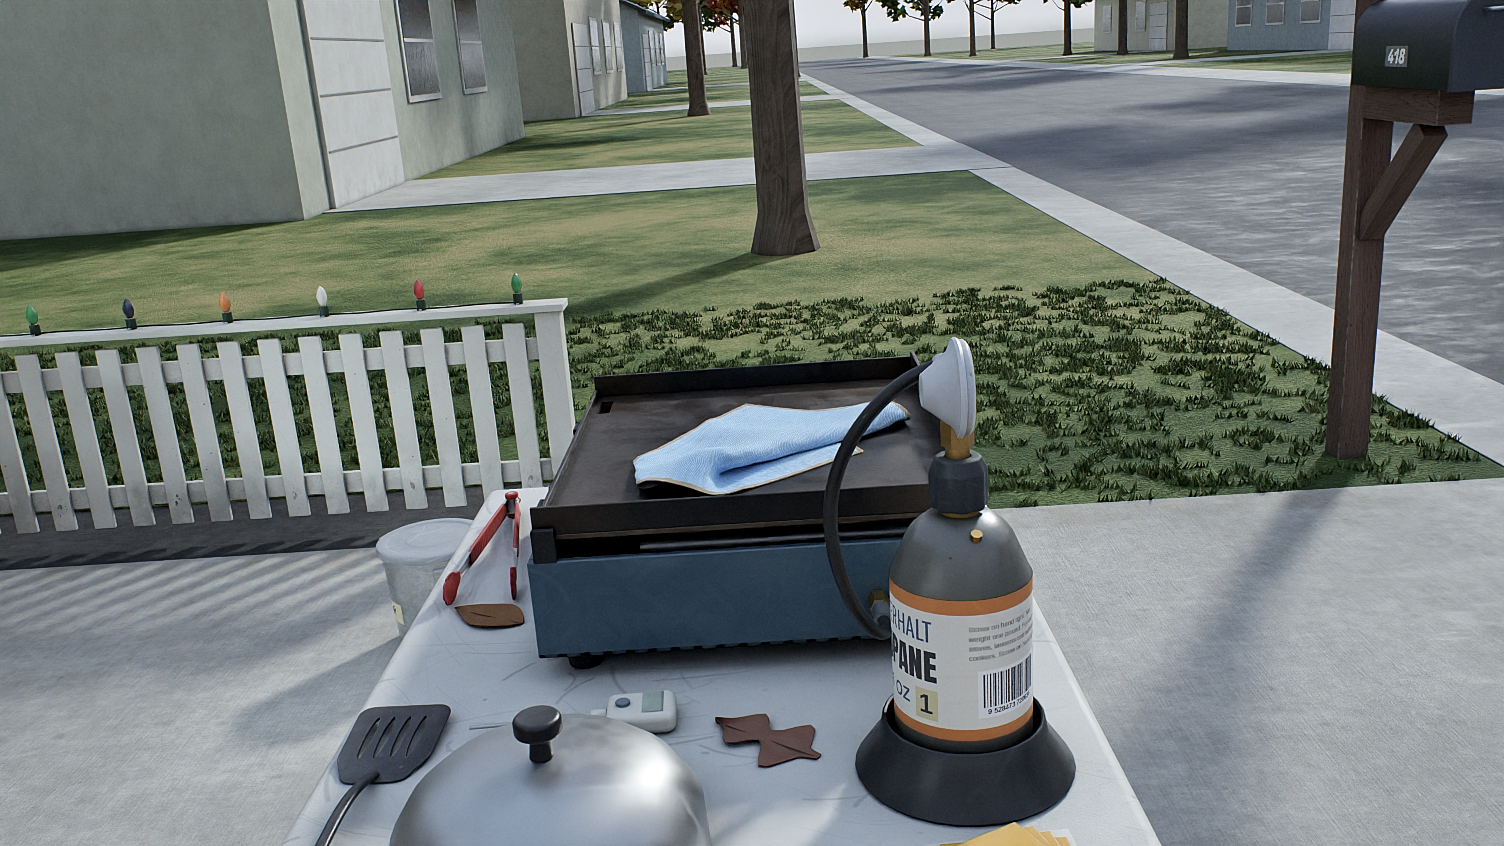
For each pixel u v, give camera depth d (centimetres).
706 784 91.3
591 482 117.4
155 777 237.9
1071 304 589.4
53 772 242.2
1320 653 254.2
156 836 219.1
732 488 112.4
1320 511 326.5
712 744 96.5
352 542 355.0
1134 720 234.4
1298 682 243.8
